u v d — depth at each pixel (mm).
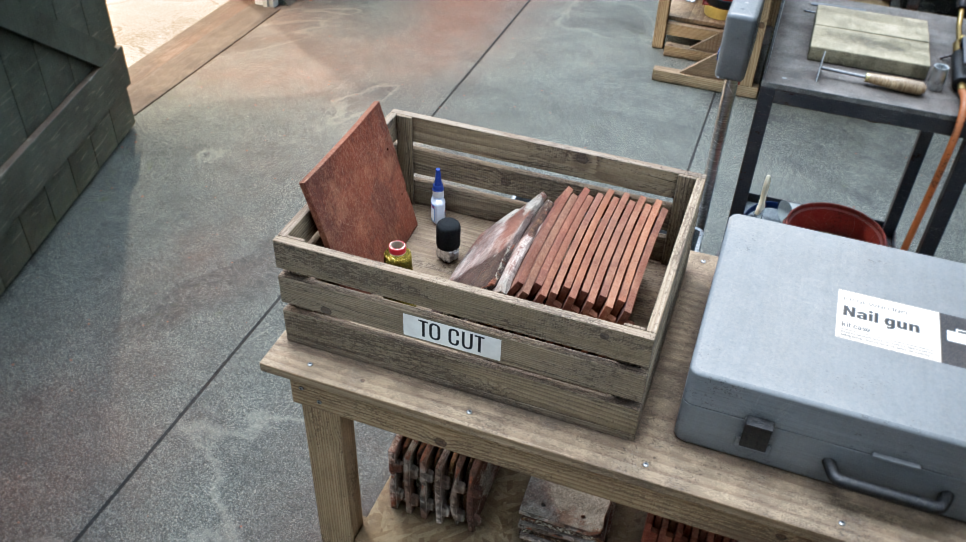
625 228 1373
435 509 1712
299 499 1930
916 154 2222
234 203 2775
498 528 1696
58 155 2579
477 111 3263
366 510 1912
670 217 1508
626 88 3429
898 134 3207
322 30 3764
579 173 1527
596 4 4051
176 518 1885
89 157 2809
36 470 1970
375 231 1493
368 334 1342
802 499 1206
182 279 2486
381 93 3347
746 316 1281
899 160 3069
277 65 3506
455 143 1582
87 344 2279
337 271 1284
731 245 1410
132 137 3065
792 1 2079
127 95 3032
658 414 1318
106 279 2479
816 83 1761
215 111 3215
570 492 1650
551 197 1578
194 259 2556
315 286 1321
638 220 1392
